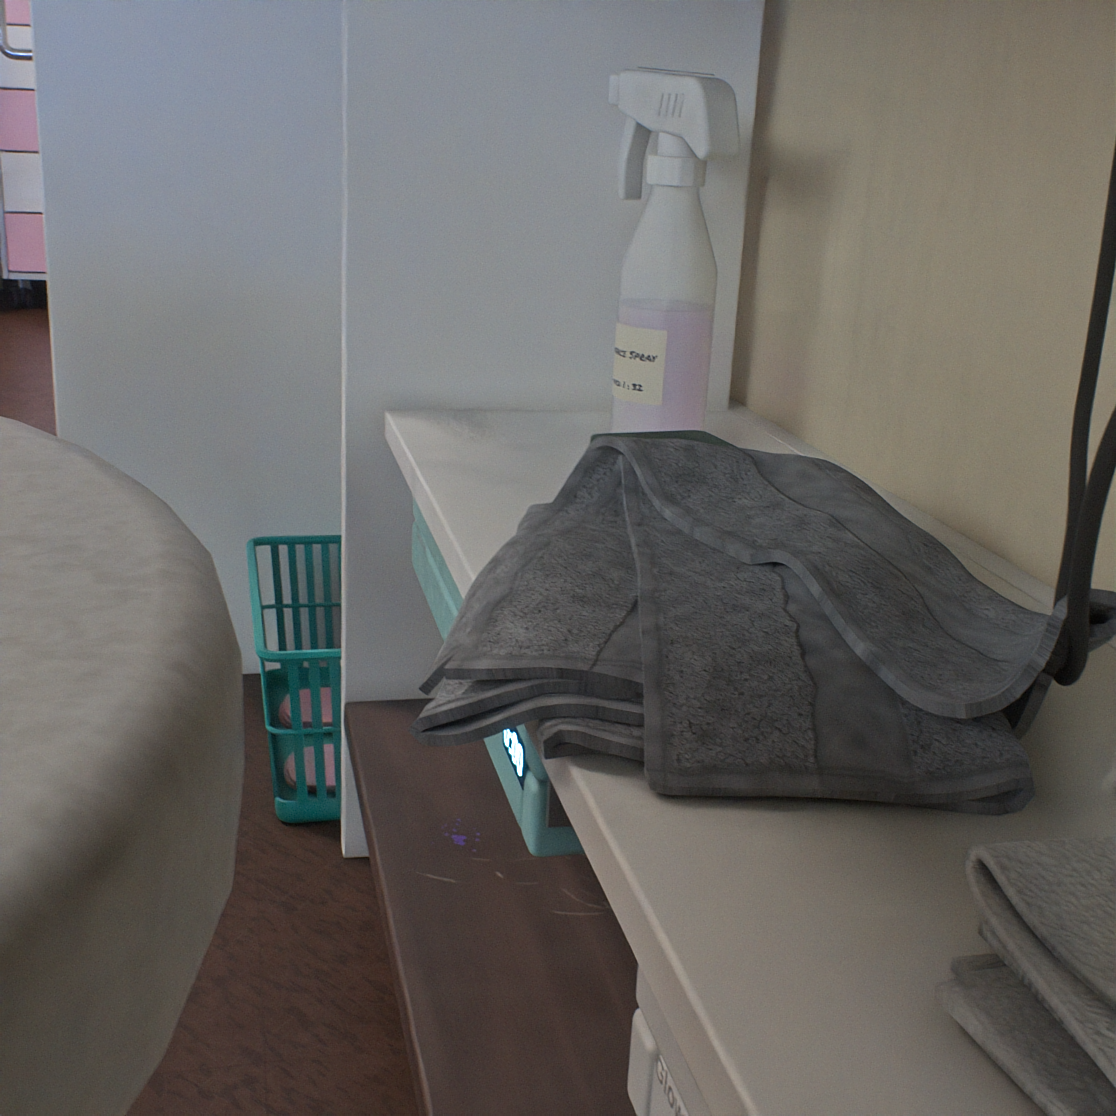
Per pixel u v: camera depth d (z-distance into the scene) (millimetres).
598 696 416
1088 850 298
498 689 426
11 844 93
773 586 463
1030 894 282
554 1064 574
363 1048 760
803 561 465
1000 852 292
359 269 827
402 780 809
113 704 115
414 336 847
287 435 1185
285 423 1181
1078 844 299
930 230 676
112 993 96
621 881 349
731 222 871
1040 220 585
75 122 1070
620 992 623
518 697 421
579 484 585
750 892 339
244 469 1186
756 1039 284
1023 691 389
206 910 119
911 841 367
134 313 1124
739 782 381
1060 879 288
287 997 800
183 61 1074
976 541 641
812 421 818
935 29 667
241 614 1226
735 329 939
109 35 1056
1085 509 377
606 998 619
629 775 396
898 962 313
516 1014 604
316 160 1120
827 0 784
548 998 617
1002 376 616
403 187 818
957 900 340
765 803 384
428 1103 548
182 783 112
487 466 732
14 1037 84
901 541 524
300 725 960
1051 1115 258
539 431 819
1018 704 424
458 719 434
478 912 680
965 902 339
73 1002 90
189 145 1094
